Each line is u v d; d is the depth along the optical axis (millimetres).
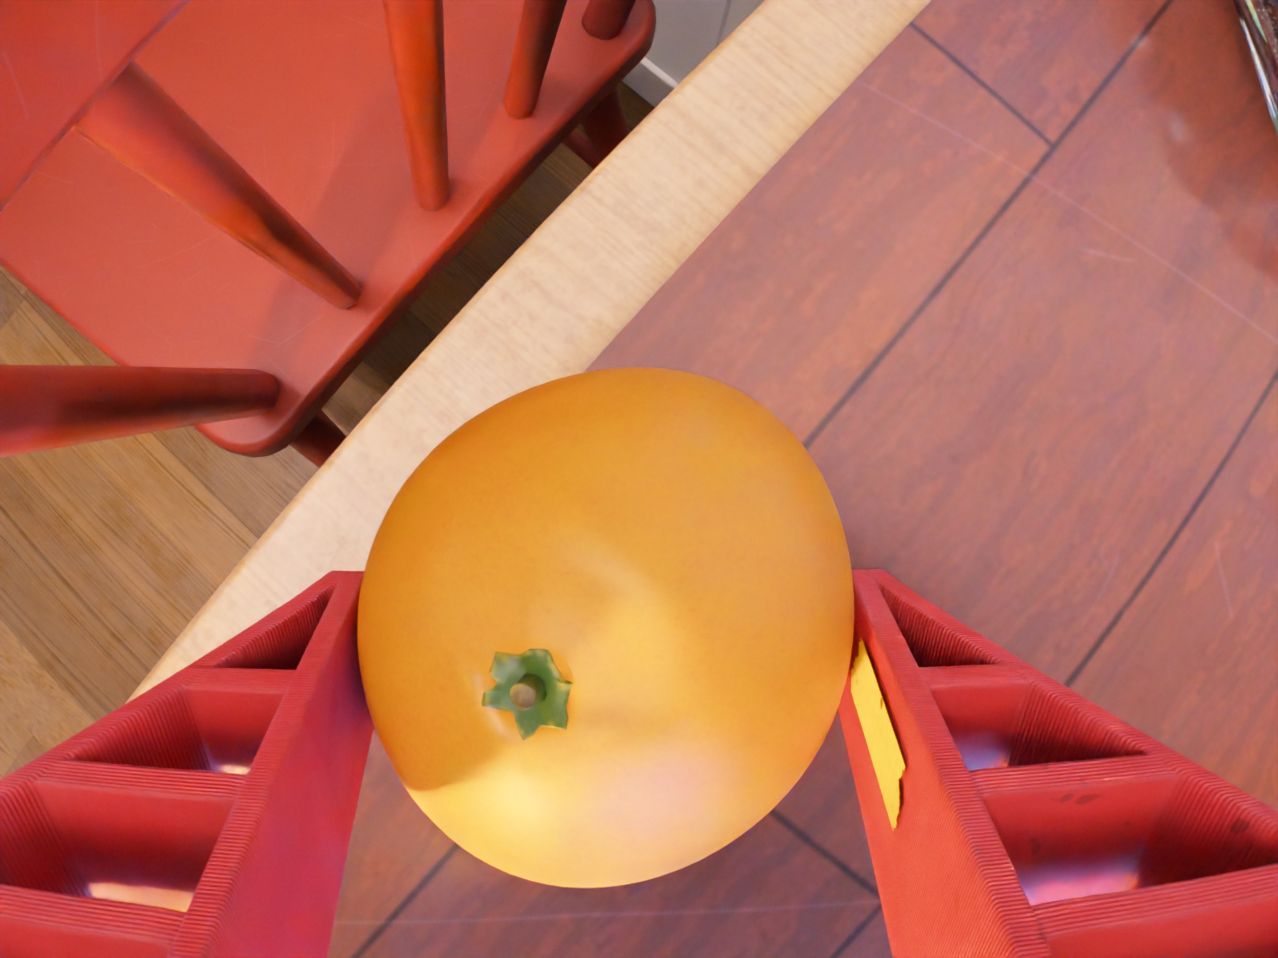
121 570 914
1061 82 237
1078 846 73
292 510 220
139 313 487
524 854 79
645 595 72
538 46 414
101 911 55
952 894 66
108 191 491
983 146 234
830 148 231
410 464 222
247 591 218
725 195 231
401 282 495
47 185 489
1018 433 229
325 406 937
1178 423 231
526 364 225
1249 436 232
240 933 59
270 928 65
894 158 232
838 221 230
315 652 85
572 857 79
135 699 77
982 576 225
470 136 503
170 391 329
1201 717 226
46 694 900
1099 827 72
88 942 54
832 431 226
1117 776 70
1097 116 237
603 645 73
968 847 64
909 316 229
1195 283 234
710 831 81
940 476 227
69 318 486
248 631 88
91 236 488
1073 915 57
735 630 75
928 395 228
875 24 237
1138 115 237
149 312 487
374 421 222
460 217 499
